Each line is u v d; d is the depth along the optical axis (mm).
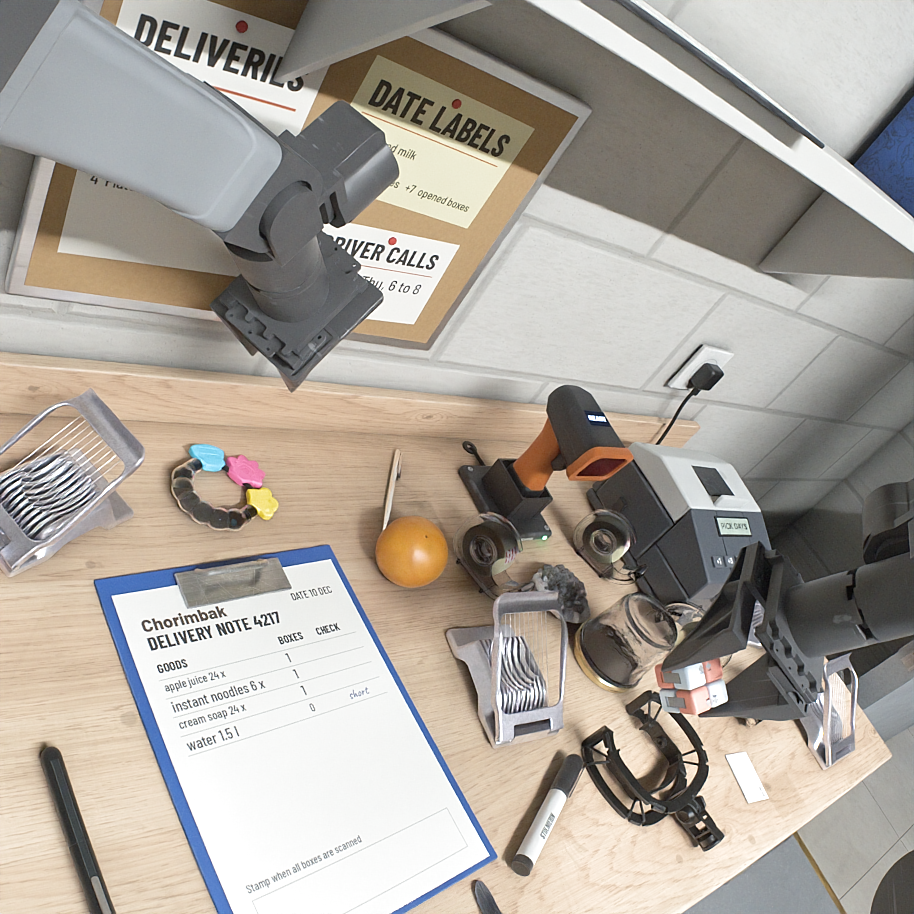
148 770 499
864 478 1984
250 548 682
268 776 538
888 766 2654
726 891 1852
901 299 1286
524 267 810
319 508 763
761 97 412
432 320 785
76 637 537
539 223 767
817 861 2103
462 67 570
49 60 227
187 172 334
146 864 456
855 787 2456
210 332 694
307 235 440
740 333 1126
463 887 560
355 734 602
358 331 751
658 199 814
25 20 192
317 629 654
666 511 936
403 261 703
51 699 496
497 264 789
